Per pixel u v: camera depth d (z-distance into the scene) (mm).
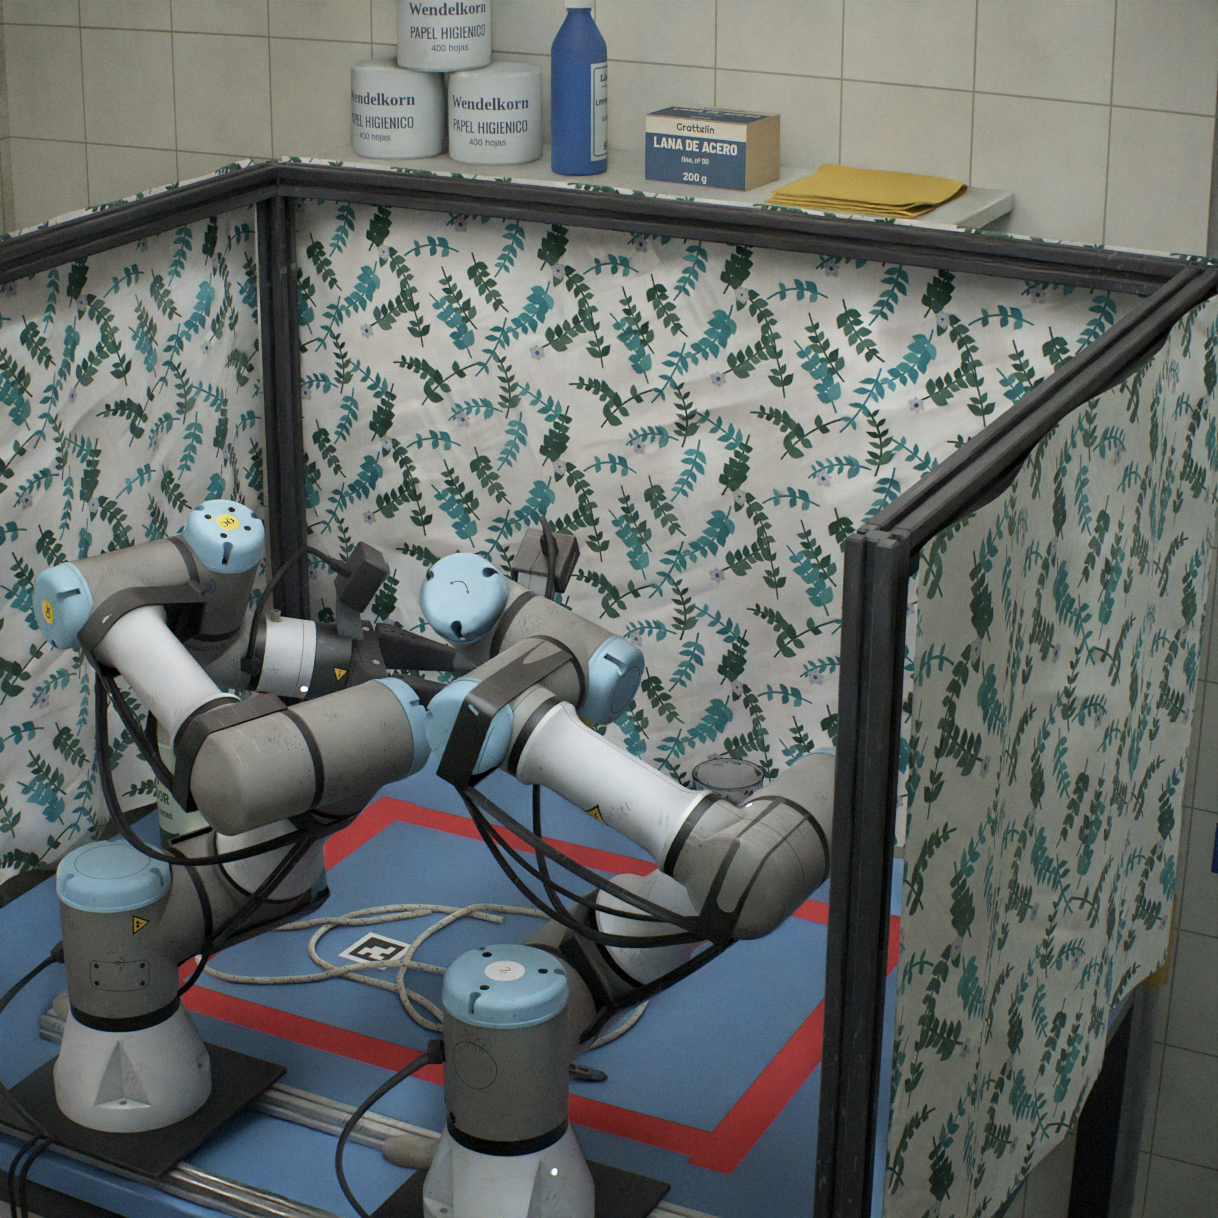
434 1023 2044
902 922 1410
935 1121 1540
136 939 1812
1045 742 1670
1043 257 2059
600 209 2250
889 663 1363
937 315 2182
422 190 2334
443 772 1619
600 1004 1715
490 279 2386
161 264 2340
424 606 1722
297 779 1670
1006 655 1488
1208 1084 2686
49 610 1770
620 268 2319
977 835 1490
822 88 2533
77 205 3070
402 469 2503
